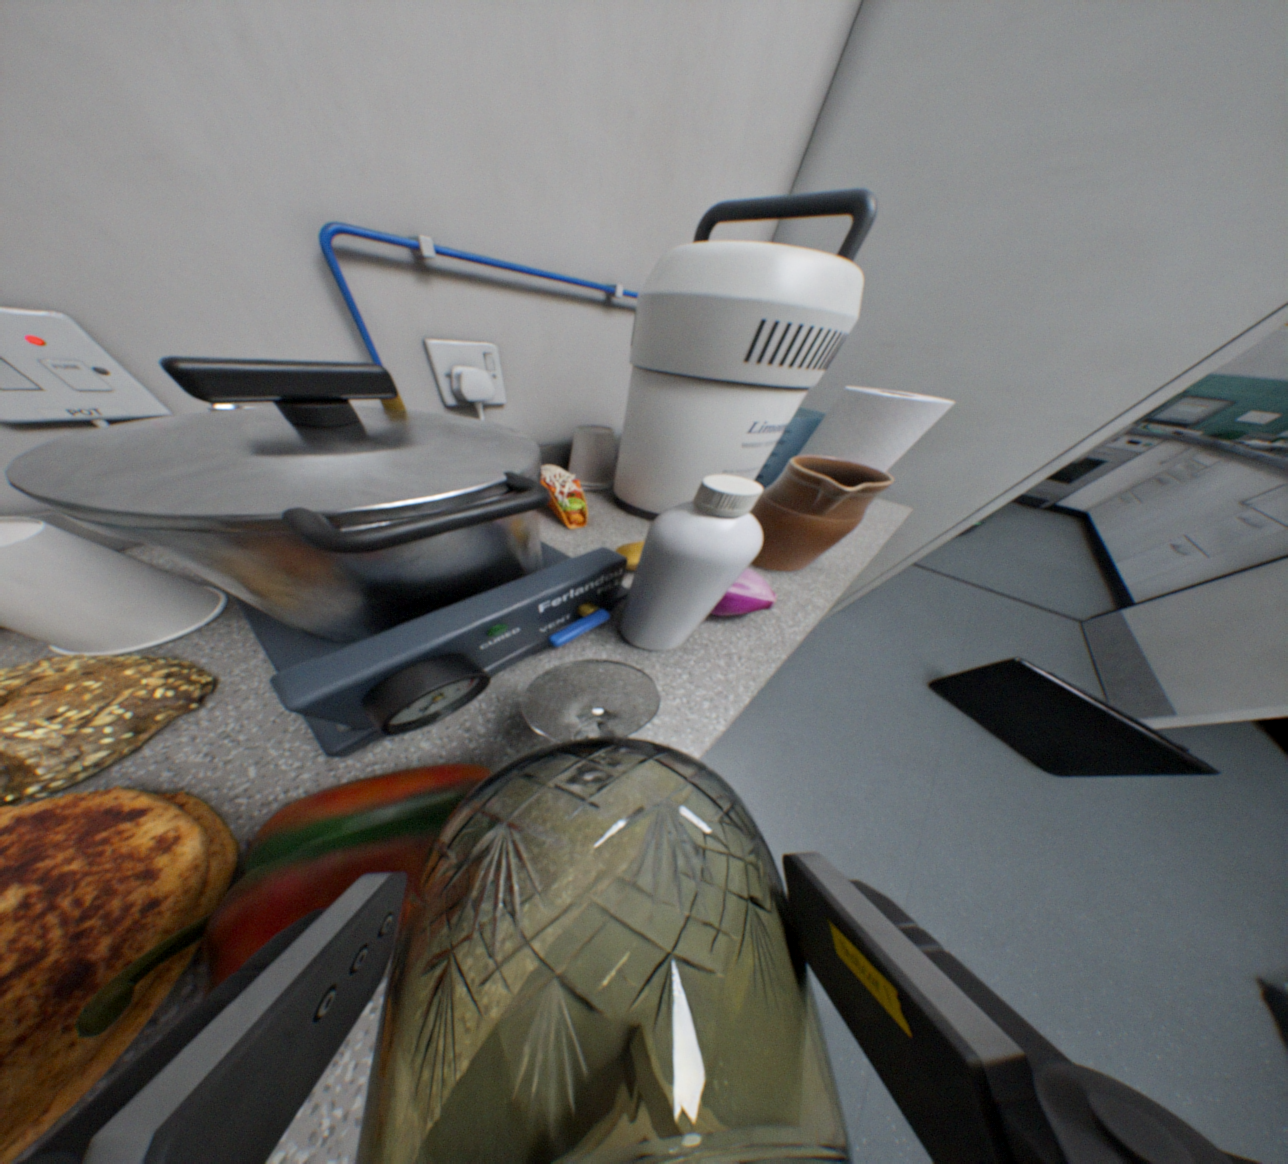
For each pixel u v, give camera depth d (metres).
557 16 0.260
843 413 0.410
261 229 0.244
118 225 0.211
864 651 1.329
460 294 0.345
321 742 0.180
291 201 0.244
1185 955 0.690
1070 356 0.448
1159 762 0.788
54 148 0.185
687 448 0.364
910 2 0.369
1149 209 0.360
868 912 0.052
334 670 0.148
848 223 0.494
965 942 0.674
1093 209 0.378
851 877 0.741
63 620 0.199
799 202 0.251
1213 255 0.355
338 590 0.168
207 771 0.177
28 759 0.157
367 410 0.207
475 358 0.391
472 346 0.380
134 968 0.093
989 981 0.634
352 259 0.282
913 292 0.497
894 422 0.385
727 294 0.249
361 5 0.210
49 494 0.114
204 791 0.170
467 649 0.190
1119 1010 0.620
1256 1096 0.557
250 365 0.142
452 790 0.142
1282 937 0.730
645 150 0.357
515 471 0.175
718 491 0.145
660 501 0.436
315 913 0.056
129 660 0.201
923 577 1.853
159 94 0.192
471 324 0.370
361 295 0.300
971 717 1.115
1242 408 2.446
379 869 0.112
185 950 0.121
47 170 0.188
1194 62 0.309
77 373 0.234
